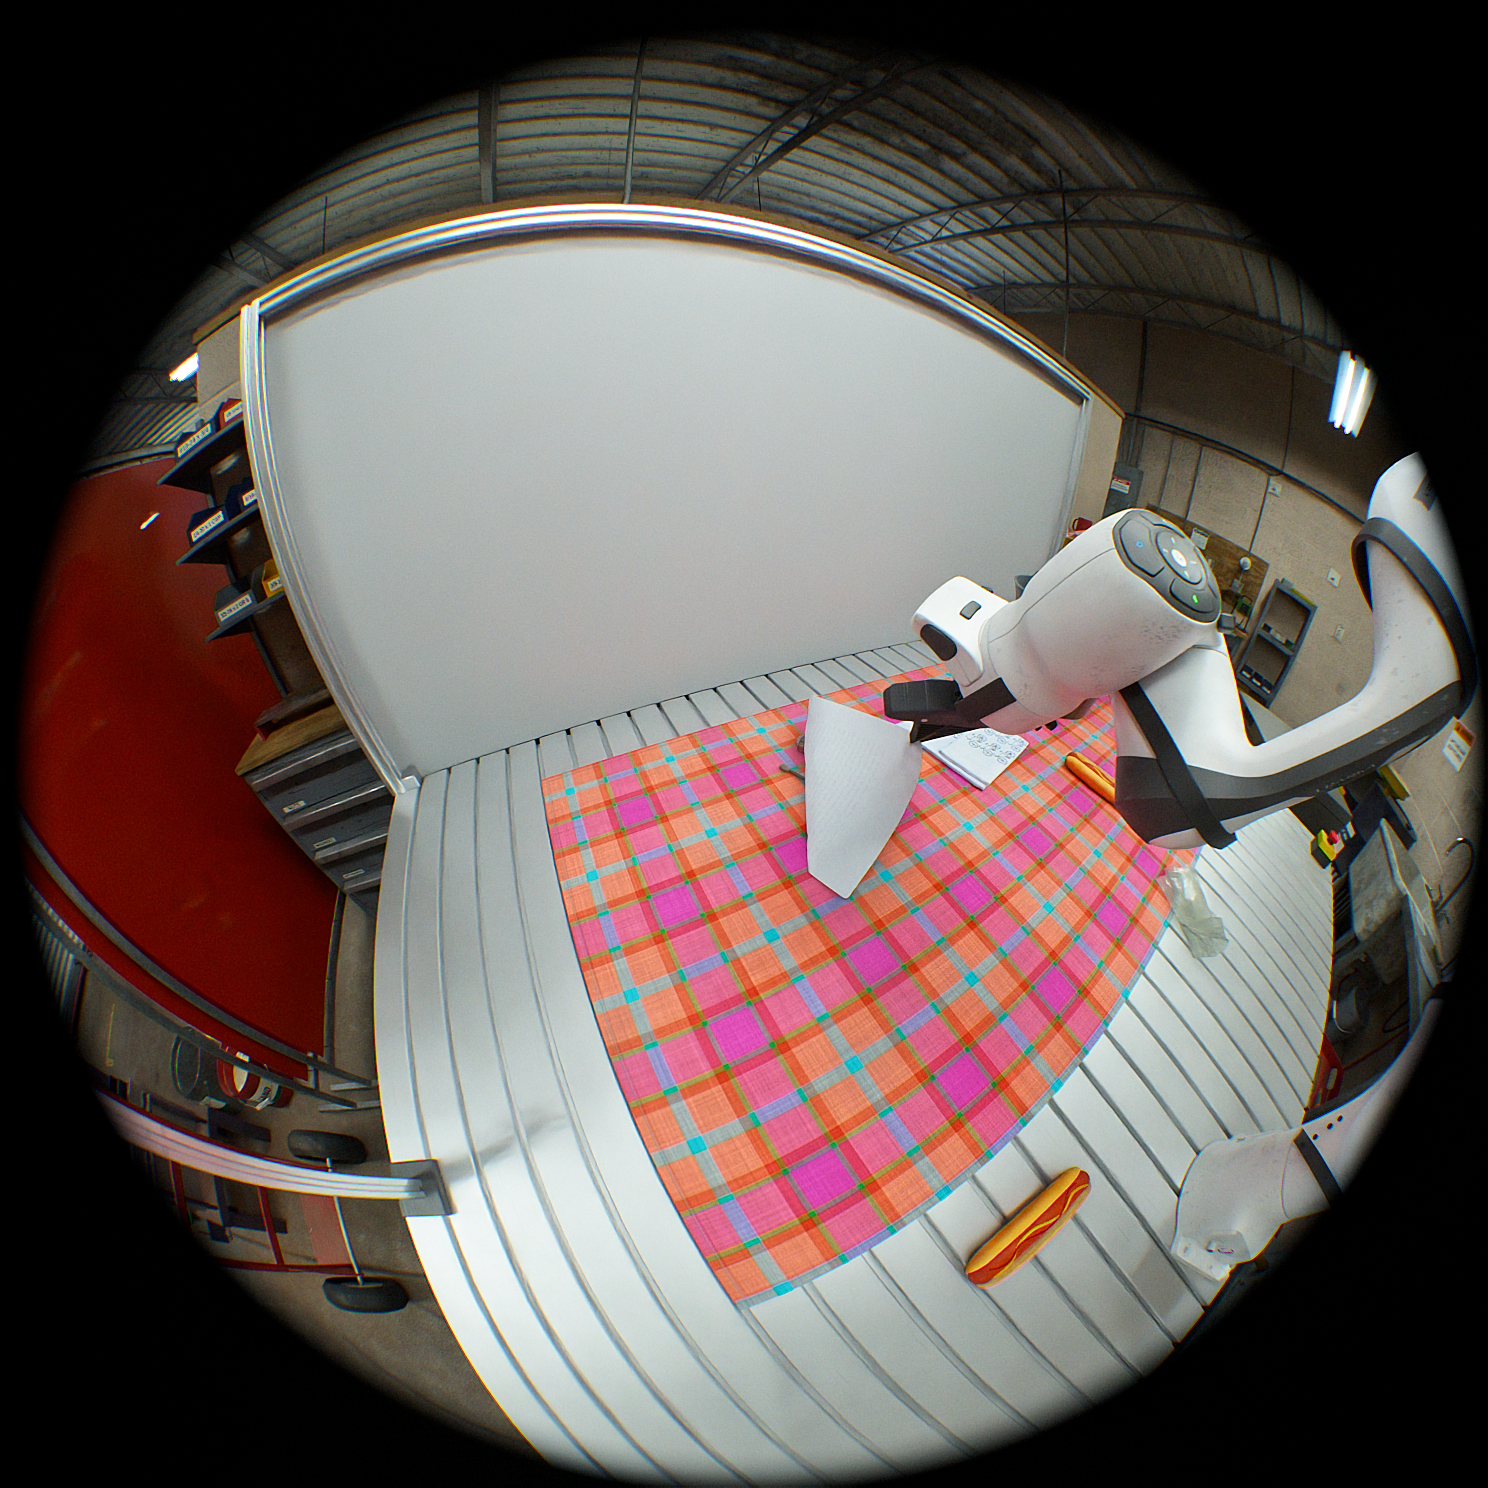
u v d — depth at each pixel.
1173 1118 0.196
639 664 0.699
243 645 0.652
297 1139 0.348
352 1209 0.356
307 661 0.706
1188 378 1.305
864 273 0.369
